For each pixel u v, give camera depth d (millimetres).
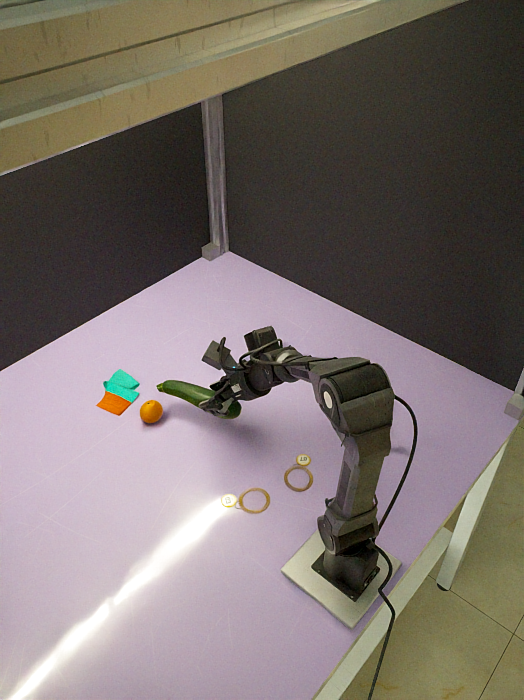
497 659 1776
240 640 994
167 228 1680
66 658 973
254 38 248
